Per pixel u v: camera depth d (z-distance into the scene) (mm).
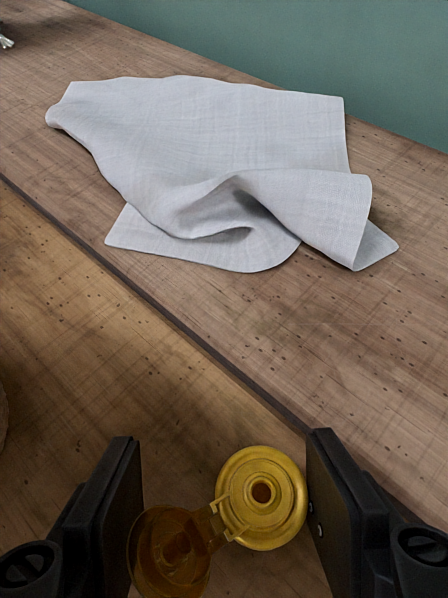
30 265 181
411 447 127
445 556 65
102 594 75
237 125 228
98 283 173
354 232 158
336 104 221
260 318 158
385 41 219
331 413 135
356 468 88
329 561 91
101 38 316
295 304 161
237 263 173
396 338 150
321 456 96
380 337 150
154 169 192
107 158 203
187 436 133
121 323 161
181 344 154
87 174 217
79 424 138
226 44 298
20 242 190
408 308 157
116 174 198
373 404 136
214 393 142
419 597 57
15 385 147
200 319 159
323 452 98
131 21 356
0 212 203
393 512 84
